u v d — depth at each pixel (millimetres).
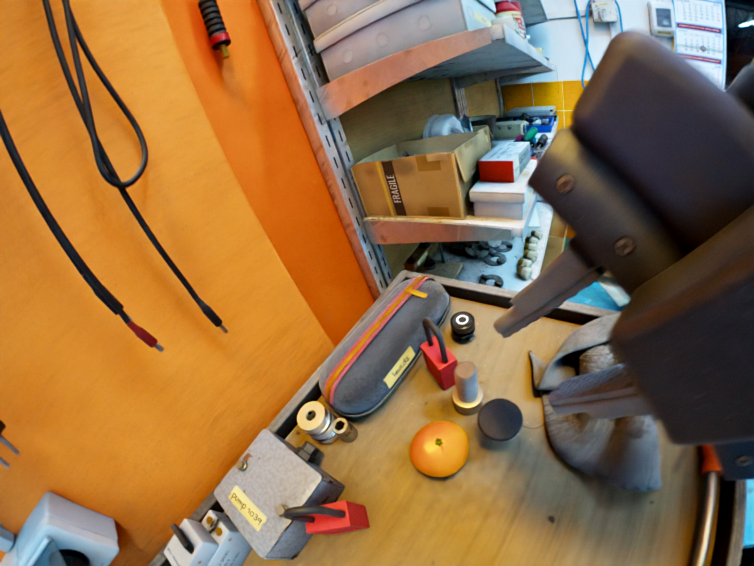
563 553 115
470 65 512
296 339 321
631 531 103
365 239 647
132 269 160
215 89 322
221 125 352
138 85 123
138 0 87
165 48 127
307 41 382
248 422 275
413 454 185
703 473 97
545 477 167
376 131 619
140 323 171
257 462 197
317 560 154
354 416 245
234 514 157
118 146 128
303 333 329
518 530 142
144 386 175
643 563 79
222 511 197
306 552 160
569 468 164
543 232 866
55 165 91
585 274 70
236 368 257
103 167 107
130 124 130
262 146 425
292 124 461
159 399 187
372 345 272
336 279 653
